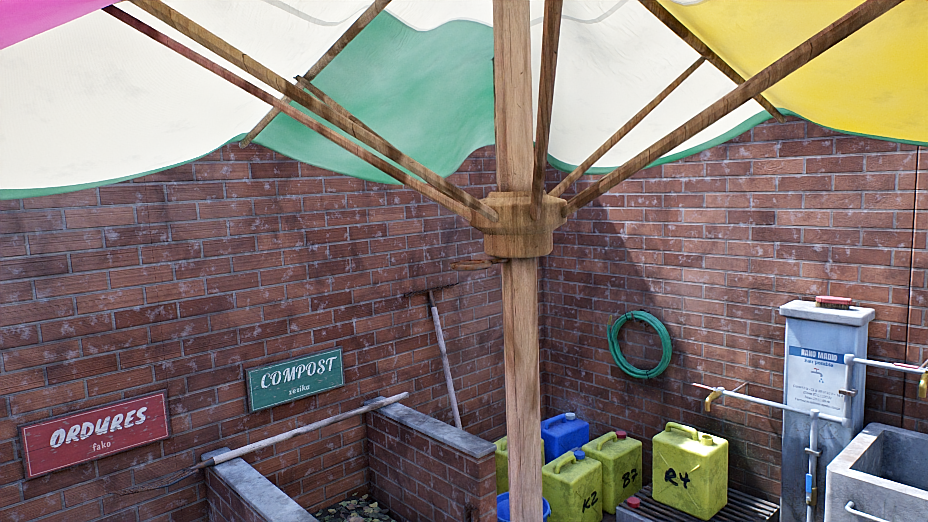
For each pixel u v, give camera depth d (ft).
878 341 8.338
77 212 7.055
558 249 12.385
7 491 6.798
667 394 10.902
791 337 8.656
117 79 2.988
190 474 7.403
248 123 4.346
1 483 6.756
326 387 9.390
